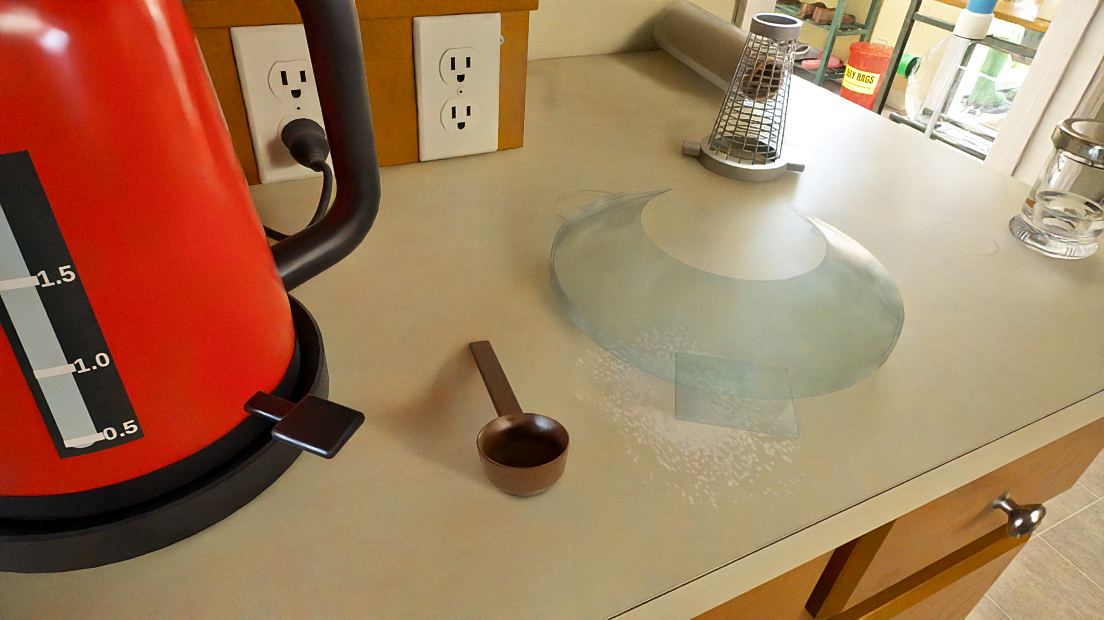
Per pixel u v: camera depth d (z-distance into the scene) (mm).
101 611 256
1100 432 528
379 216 501
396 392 358
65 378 235
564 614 268
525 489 297
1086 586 1349
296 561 278
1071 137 477
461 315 414
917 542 470
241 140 501
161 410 259
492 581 277
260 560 277
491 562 283
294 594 267
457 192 538
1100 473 1591
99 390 242
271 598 265
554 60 820
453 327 404
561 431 317
